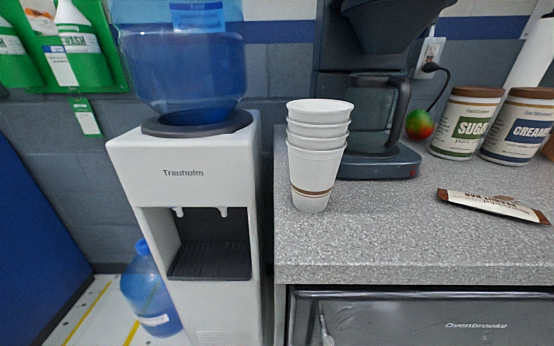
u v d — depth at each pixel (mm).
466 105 432
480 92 412
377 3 297
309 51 668
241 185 464
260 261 670
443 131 480
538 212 300
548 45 510
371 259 247
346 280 257
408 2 283
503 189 375
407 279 254
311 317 300
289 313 321
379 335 322
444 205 336
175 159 435
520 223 297
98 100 757
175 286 653
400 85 310
